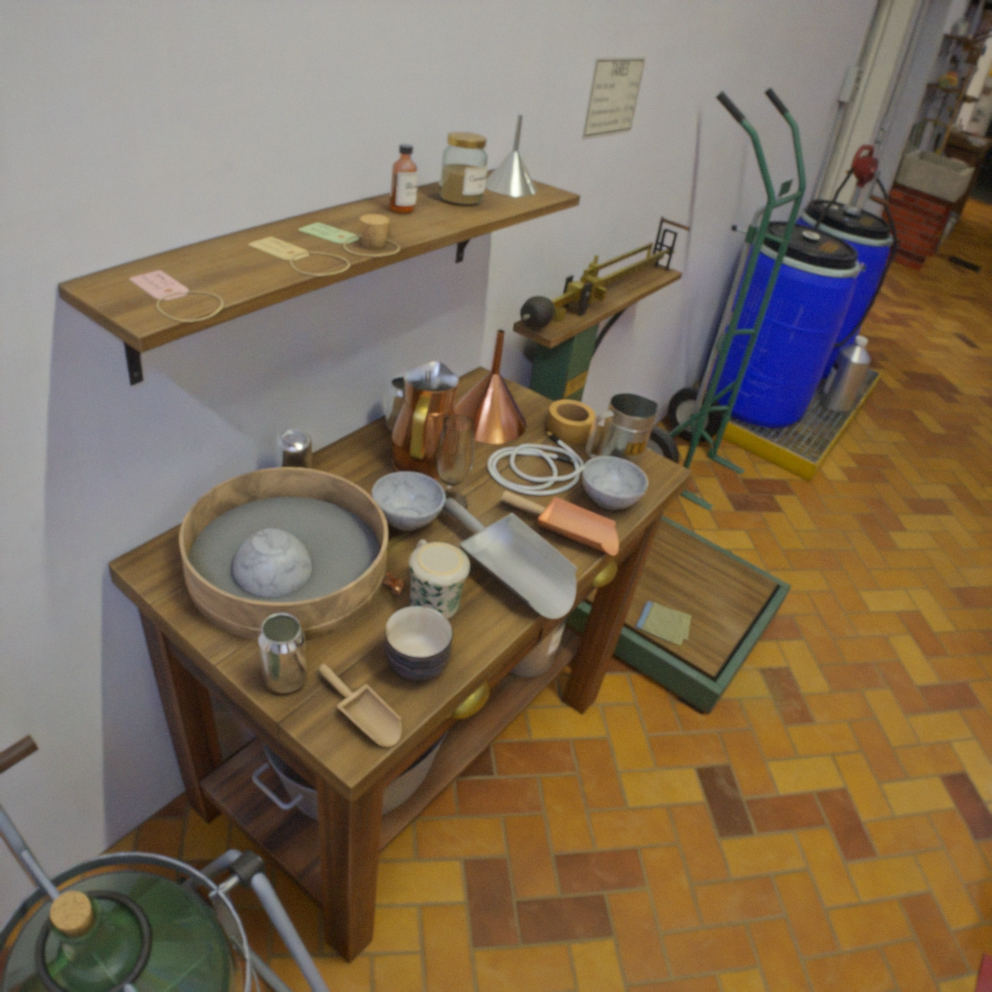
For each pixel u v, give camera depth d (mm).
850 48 3265
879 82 4195
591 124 1842
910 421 3720
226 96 1051
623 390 2878
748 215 3125
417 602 1241
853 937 1641
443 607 1234
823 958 1600
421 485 1459
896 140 5349
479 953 1572
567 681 2096
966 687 2310
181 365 1229
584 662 2017
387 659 1132
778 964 1586
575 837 1819
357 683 1136
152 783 1686
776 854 1813
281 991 1442
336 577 1277
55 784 1426
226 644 1165
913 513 3069
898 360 4315
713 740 2084
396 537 1402
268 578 1210
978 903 1715
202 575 1245
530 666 1929
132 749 1574
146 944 894
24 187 888
